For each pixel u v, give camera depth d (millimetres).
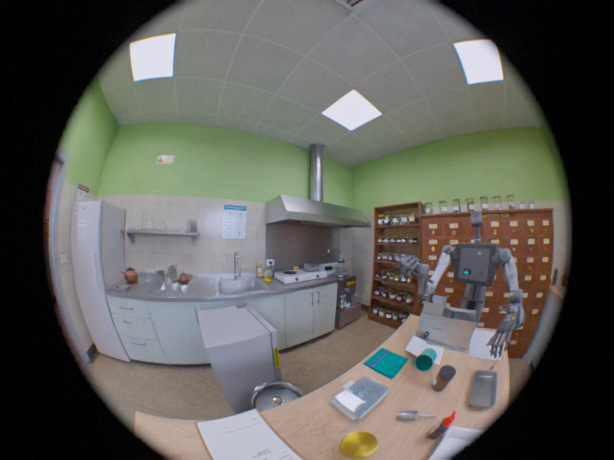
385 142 2034
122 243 872
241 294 1268
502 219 685
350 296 2413
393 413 193
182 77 607
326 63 811
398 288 2205
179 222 1421
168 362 720
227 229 1772
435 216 1442
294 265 2202
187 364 883
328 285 1874
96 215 405
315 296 1756
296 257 2341
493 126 606
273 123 1760
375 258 2358
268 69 862
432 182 1762
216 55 534
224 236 1749
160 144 1156
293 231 2319
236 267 1832
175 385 549
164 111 933
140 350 546
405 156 2107
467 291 748
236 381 590
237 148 1814
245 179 1905
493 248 482
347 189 3045
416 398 218
